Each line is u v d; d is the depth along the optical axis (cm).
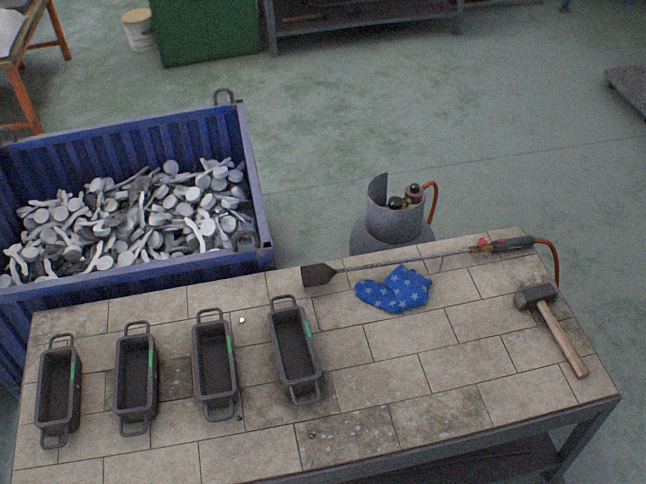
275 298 152.2
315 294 159.3
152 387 133.6
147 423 128.5
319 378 135.0
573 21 390.2
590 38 371.9
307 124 310.7
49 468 126.2
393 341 147.5
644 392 191.6
